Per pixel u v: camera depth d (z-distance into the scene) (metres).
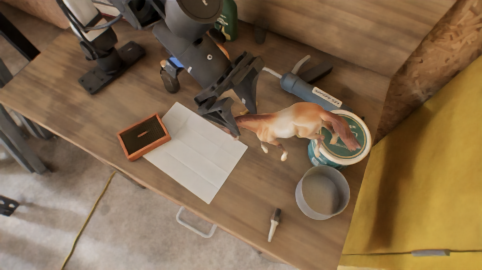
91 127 0.635
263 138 0.452
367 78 0.717
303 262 0.514
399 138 0.813
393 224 0.626
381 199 0.753
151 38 0.766
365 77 0.719
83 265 1.275
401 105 0.818
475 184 0.425
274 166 0.600
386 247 0.612
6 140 1.213
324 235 0.537
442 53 0.623
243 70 0.334
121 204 1.407
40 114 0.648
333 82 0.709
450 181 0.489
